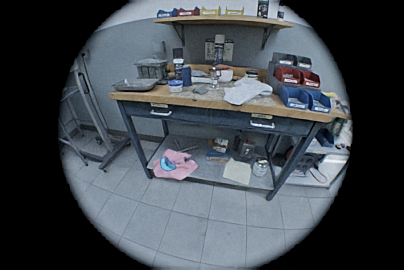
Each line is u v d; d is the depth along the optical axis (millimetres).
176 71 751
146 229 867
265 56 900
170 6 813
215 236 852
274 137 1286
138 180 1206
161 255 734
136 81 770
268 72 842
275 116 612
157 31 930
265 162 999
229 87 757
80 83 895
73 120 1669
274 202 1048
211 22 758
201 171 1080
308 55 823
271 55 887
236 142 1216
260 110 579
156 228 879
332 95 864
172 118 739
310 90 621
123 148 1552
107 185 1134
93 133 1778
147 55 1054
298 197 1070
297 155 719
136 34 963
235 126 697
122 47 1042
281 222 909
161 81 813
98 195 1040
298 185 1170
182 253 756
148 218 933
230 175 1047
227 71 840
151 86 680
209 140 1328
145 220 919
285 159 1257
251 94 583
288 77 672
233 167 1112
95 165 1313
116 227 847
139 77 828
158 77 805
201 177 1034
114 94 681
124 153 1485
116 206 984
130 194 1084
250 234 856
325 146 894
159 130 1537
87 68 1220
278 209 997
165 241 812
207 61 1003
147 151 1525
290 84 630
